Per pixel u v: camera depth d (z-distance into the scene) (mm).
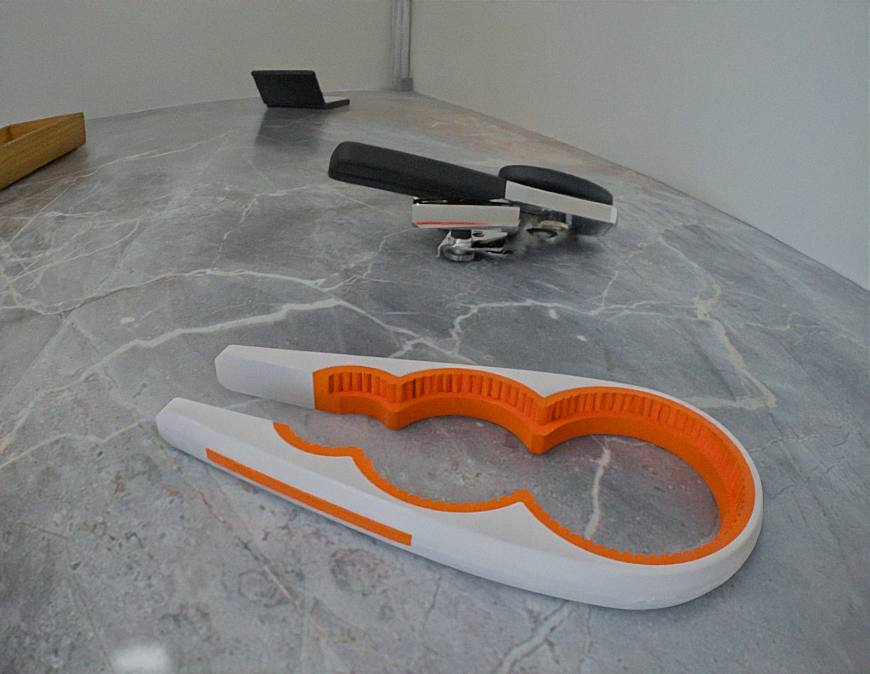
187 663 147
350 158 351
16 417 236
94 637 149
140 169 623
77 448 222
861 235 397
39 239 435
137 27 987
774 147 466
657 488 214
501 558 170
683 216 519
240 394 260
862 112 364
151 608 162
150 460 220
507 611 169
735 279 395
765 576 173
